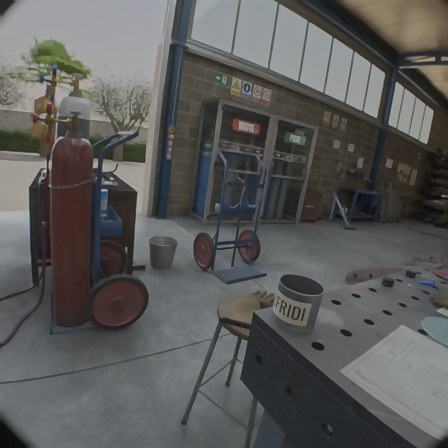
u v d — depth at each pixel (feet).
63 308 5.059
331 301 2.354
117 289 5.281
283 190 17.166
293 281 2.062
